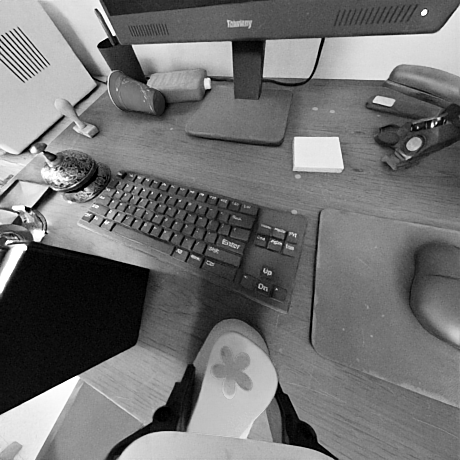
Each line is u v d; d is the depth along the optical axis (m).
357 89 0.334
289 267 0.191
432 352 0.151
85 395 0.757
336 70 0.385
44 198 0.312
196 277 0.212
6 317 0.086
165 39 0.266
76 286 0.123
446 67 0.328
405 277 0.179
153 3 0.233
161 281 0.216
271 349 0.170
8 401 0.084
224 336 0.117
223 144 0.316
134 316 0.187
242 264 0.199
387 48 0.331
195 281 0.210
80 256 0.128
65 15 0.474
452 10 0.164
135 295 0.191
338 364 0.159
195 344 0.181
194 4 0.220
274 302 0.177
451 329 0.136
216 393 0.107
